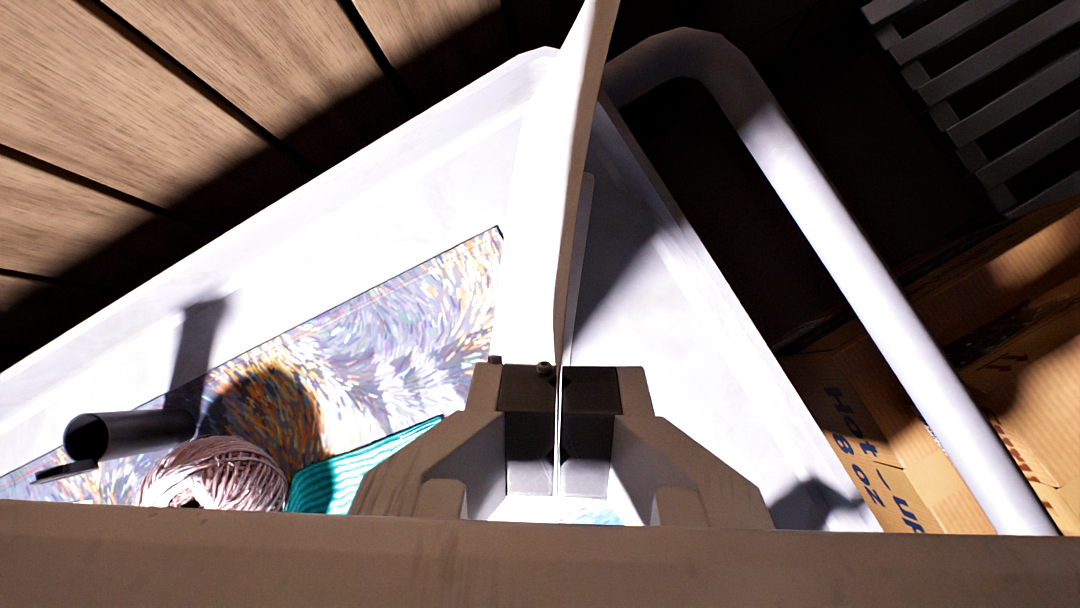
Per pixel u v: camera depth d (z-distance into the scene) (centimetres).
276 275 39.9
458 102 35.3
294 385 39.0
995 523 32.4
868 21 99.1
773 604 5.4
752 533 6.2
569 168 13.8
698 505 7.5
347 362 38.9
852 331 74.4
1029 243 66.8
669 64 35.1
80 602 5.3
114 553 5.8
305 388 38.9
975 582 5.6
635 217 38.5
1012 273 66.7
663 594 5.5
